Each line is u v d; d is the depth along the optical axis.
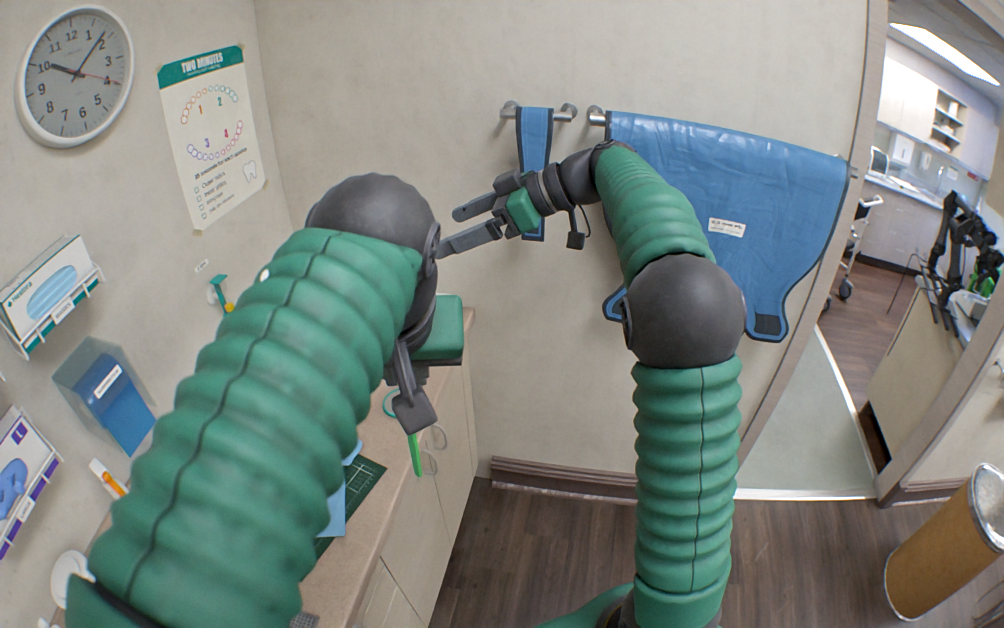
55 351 0.513
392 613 0.913
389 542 0.876
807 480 1.668
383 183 0.211
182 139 0.752
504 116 0.848
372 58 0.892
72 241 0.459
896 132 2.717
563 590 1.440
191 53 0.686
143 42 0.543
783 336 0.980
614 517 1.669
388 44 0.864
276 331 0.138
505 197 0.584
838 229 0.856
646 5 0.697
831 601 1.179
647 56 0.771
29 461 0.390
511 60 0.846
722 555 0.306
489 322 1.321
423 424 0.287
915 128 2.433
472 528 1.666
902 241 2.976
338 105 0.985
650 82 0.807
